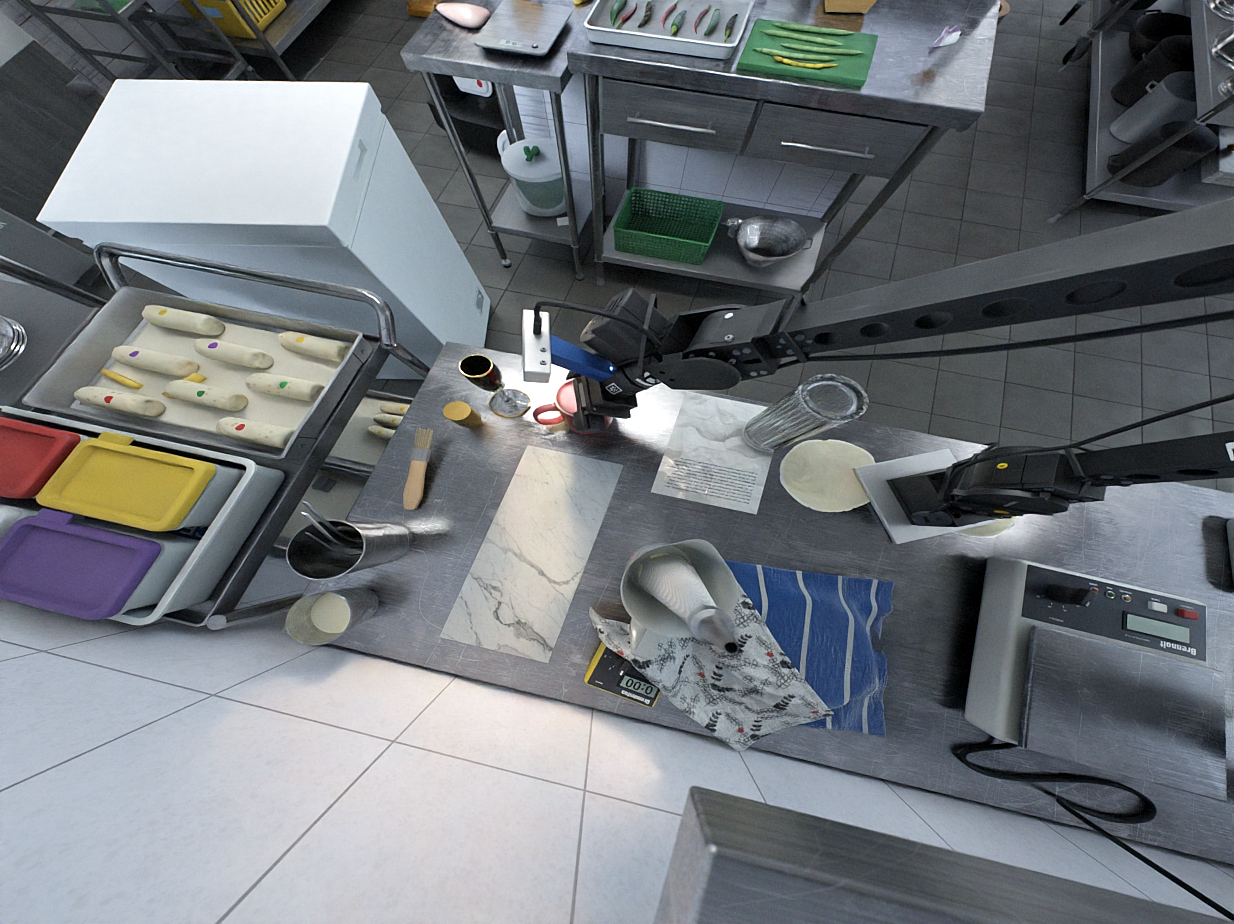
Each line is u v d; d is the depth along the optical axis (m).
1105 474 0.291
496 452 0.542
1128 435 1.472
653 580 0.371
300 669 0.418
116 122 0.767
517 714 0.421
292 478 0.491
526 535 0.508
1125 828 0.423
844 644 0.439
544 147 1.278
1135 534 0.512
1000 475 0.356
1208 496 0.527
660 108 0.891
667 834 0.301
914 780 0.435
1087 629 0.426
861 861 0.124
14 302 0.575
